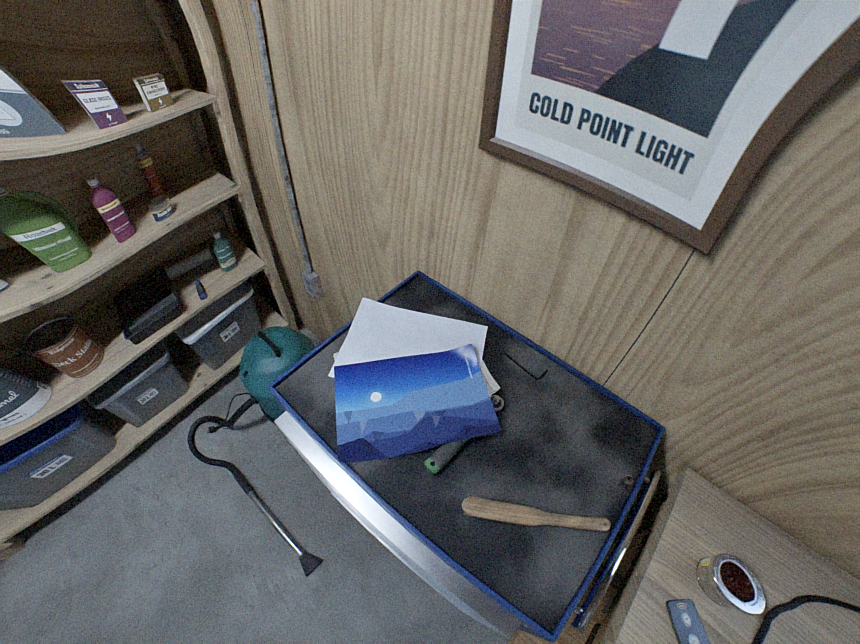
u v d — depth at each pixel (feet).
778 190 1.094
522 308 2.538
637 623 1.586
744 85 0.974
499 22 1.380
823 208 1.037
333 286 4.589
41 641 3.394
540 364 2.519
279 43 2.492
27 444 3.482
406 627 3.633
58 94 3.076
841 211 1.015
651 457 2.028
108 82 3.266
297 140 3.191
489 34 1.504
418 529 1.794
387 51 1.941
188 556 3.909
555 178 1.732
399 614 3.735
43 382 3.567
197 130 4.195
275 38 2.483
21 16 2.820
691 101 1.108
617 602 2.005
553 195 1.862
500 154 1.854
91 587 3.624
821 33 0.850
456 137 2.048
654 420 2.198
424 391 2.347
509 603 1.520
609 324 2.094
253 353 4.443
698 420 1.972
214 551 4.003
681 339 1.789
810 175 1.013
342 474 2.071
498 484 1.969
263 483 4.726
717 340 1.627
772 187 1.102
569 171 1.658
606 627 1.900
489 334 2.678
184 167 4.533
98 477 4.146
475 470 2.022
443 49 1.714
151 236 3.462
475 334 2.666
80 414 3.771
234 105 3.642
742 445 1.811
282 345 4.537
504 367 2.494
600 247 1.849
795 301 1.247
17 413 3.175
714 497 2.032
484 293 2.721
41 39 2.904
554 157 1.686
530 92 1.547
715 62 0.988
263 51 2.581
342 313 4.915
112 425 4.626
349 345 2.558
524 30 1.357
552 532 1.785
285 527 4.352
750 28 0.903
